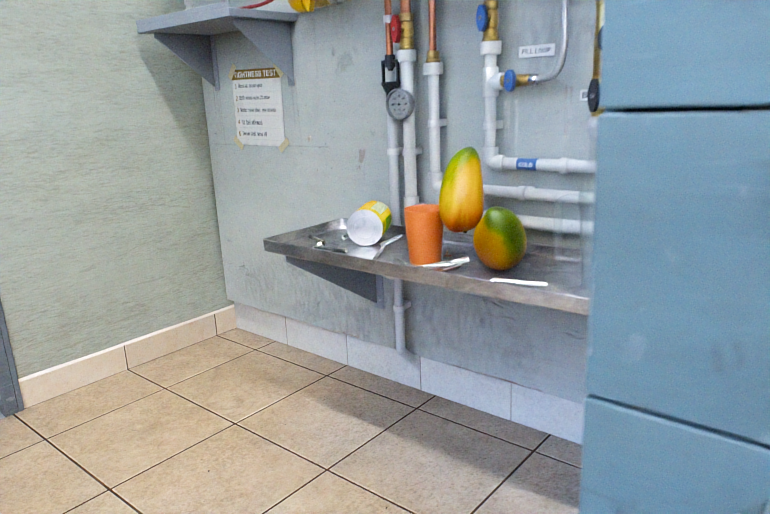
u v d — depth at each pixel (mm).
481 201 1017
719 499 490
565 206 1131
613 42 464
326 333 1704
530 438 1293
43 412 1496
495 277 1008
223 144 1763
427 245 1079
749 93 415
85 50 1518
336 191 1509
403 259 1141
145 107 1658
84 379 1623
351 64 1386
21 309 1485
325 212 1552
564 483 1141
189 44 1643
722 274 451
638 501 537
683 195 456
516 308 1250
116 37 1572
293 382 1594
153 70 1661
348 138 1443
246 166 1717
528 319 1238
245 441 1329
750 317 446
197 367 1709
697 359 477
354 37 1362
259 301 1824
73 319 1585
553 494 1112
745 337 451
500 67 1152
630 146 473
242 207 1773
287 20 1444
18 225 1454
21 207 1454
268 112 1602
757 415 458
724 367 465
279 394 1533
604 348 525
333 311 1618
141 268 1712
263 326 1892
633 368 512
